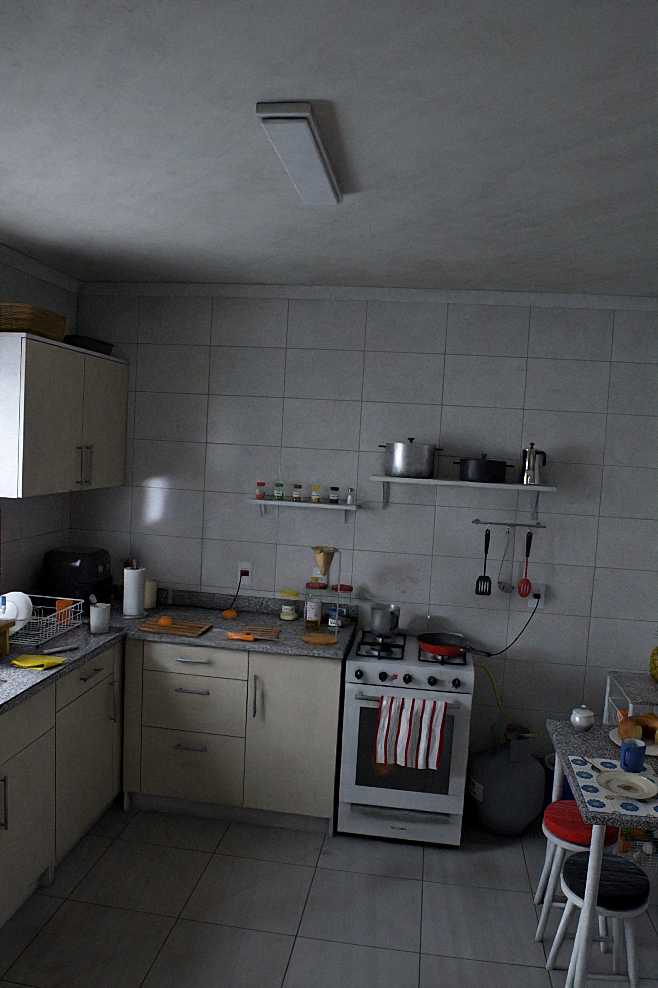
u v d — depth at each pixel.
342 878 2.960
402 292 3.561
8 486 2.869
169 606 3.801
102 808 3.329
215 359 3.745
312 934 2.597
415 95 1.567
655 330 3.436
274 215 2.496
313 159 1.861
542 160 1.880
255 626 3.496
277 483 3.677
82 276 3.641
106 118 1.757
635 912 2.174
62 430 3.154
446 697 3.119
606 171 1.921
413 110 1.640
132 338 3.799
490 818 3.318
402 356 3.613
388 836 3.209
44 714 2.645
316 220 2.530
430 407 3.611
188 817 3.378
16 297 3.265
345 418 3.674
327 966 2.432
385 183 2.127
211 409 3.766
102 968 2.349
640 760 2.372
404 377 3.618
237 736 3.269
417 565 3.675
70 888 2.772
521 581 3.527
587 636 3.582
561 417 3.527
